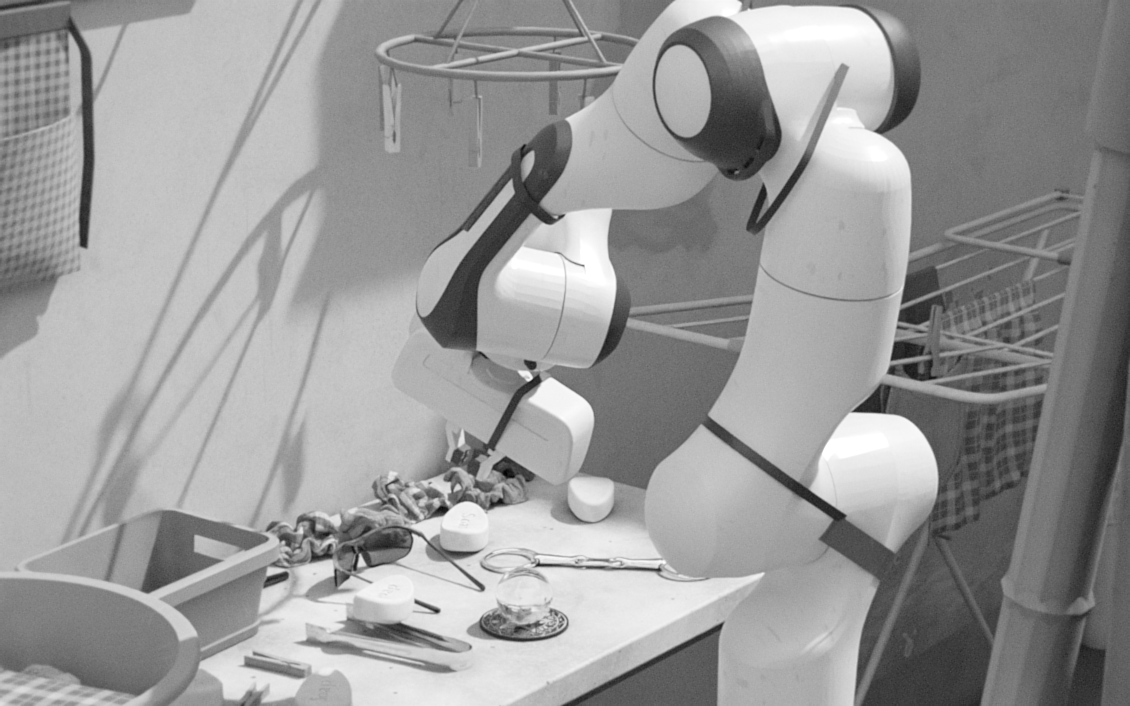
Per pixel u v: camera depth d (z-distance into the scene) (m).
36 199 2.385
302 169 2.763
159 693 2.089
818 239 1.829
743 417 1.895
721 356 3.501
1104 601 4.543
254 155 2.700
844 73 1.850
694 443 1.915
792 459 1.885
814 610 1.972
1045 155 4.181
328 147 2.790
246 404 2.761
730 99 1.812
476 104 2.565
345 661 2.486
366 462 2.940
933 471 1.988
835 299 1.845
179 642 2.194
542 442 2.330
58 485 2.559
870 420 1.985
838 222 1.821
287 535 2.772
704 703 3.634
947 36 3.845
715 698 3.656
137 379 2.622
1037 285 4.243
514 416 2.338
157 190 2.596
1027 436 3.571
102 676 2.306
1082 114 4.265
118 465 2.622
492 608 2.625
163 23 2.558
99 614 2.314
